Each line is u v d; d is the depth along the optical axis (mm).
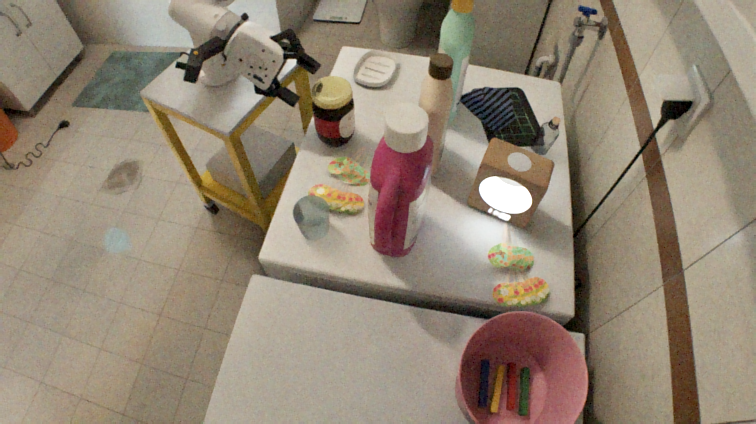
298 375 604
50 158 1880
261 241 1667
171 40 2294
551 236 738
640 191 643
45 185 1790
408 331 645
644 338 547
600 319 708
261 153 1494
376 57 974
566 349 543
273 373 604
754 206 373
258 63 719
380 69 951
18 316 1442
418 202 578
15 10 1748
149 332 1449
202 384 1363
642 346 547
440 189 785
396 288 688
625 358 588
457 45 701
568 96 1116
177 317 1487
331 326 646
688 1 532
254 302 662
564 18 1230
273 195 1521
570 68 1123
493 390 586
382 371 611
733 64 151
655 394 484
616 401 579
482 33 1607
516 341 617
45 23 1932
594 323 729
